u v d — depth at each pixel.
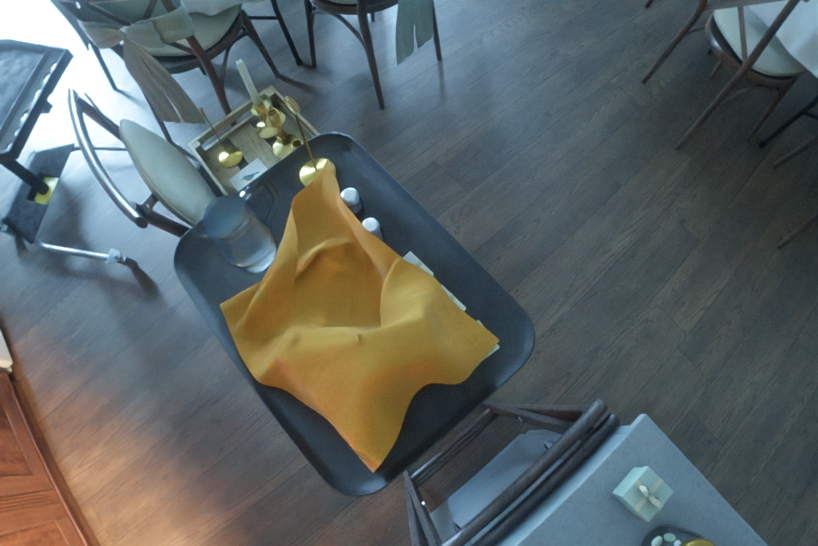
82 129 0.862
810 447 1.353
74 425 1.472
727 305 1.565
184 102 1.543
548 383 1.500
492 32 2.066
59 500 1.264
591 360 1.520
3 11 2.410
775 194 1.728
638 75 1.963
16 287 1.680
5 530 1.007
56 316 1.629
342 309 0.816
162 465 1.426
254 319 0.795
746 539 0.551
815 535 1.245
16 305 1.650
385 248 0.781
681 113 1.883
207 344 1.580
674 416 1.435
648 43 2.042
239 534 1.344
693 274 1.614
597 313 1.578
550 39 2.046
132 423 1.478
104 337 1.595
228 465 1.429
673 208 1.714
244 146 1.316
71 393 1.516
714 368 1.484
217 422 1.481
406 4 1.497
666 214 1.706
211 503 1.381
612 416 0.717
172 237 1.735
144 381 1.534
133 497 1.382
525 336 0.786
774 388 1.441
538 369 1.518
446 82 1.957
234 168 1.290
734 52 1.444
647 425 0.625
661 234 1.676
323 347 0.701
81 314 1.630
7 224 1.678
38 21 2.334
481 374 0.770
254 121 1.360
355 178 0.911
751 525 1.276
